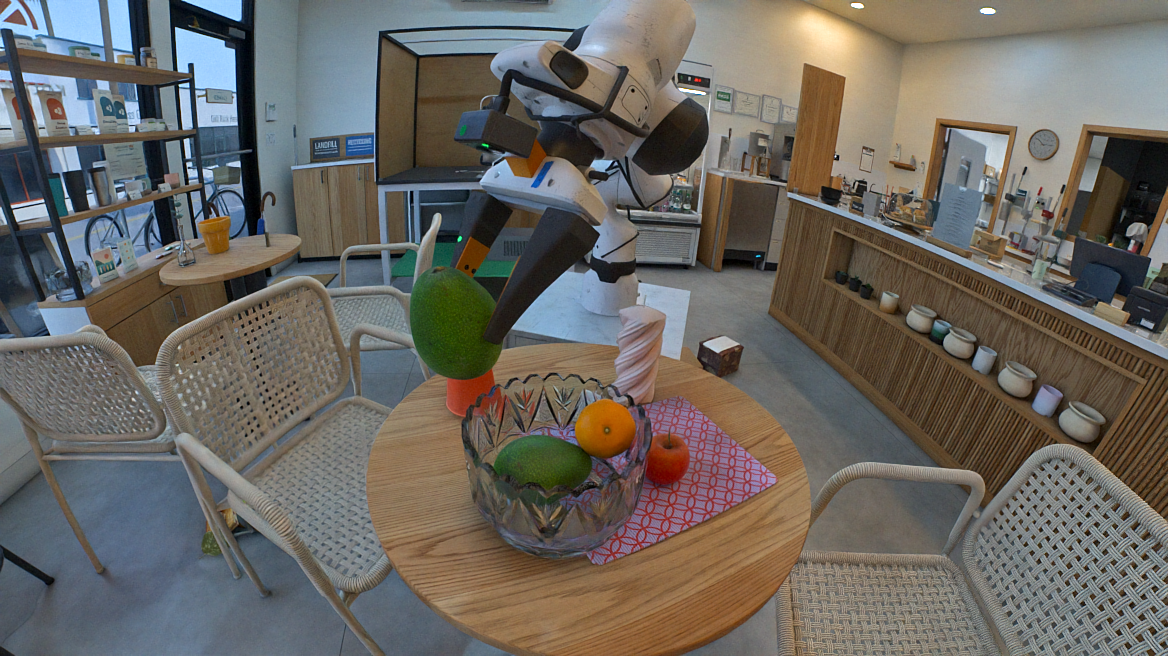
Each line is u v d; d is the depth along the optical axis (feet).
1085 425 3.036
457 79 9.437
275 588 2.913
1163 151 7.767
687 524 1.467
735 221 12.727
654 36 0.970
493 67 0.928
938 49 11.168
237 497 2.252
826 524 4.272
